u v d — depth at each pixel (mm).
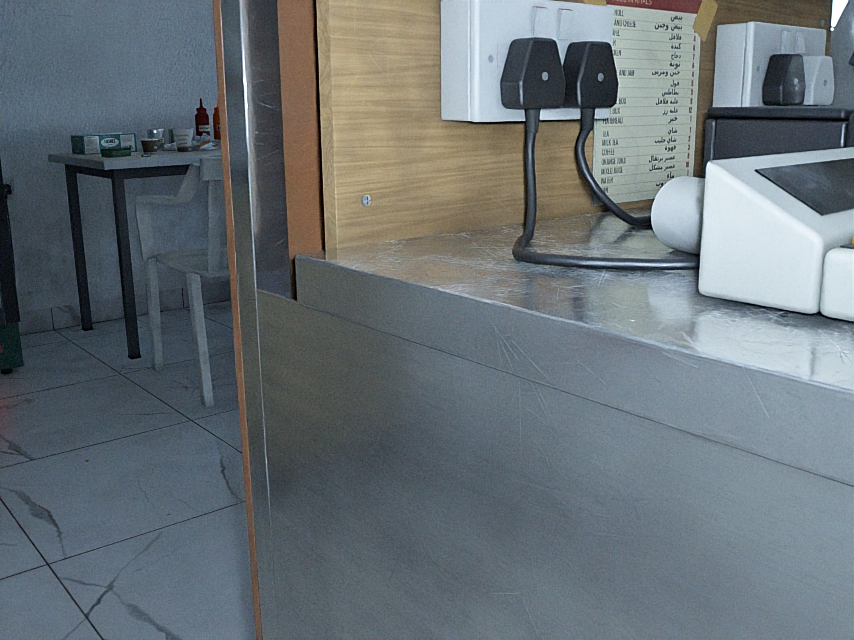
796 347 340
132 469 2255
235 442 2431
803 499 314
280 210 627
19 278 3539
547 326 396
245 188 613
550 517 422
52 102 3494
